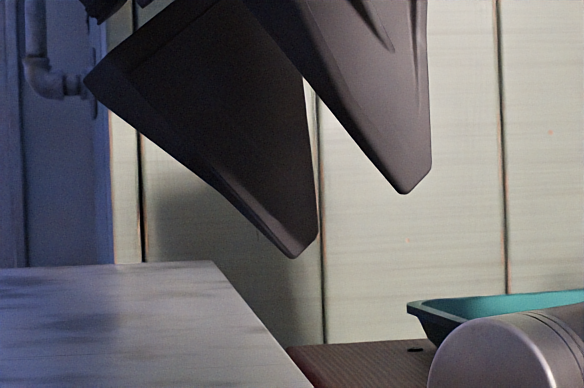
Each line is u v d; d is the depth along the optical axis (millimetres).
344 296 975
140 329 557
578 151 994
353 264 975
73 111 2049
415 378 625
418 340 742
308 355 705
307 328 972
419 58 389
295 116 445
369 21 384
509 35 985
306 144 443
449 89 980
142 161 955
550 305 726
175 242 959
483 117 984
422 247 981
